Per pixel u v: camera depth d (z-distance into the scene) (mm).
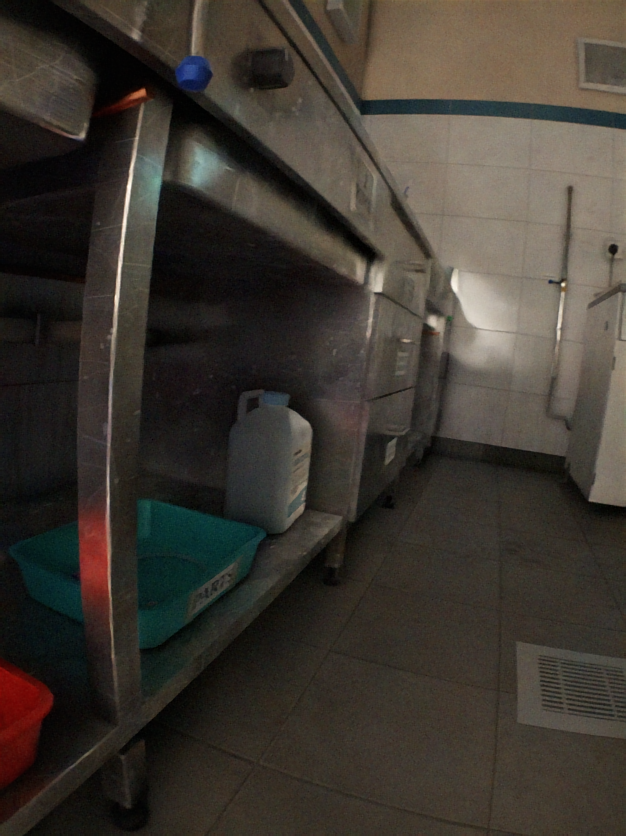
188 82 272
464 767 572
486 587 1138
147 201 342
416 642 888
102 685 396
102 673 393
